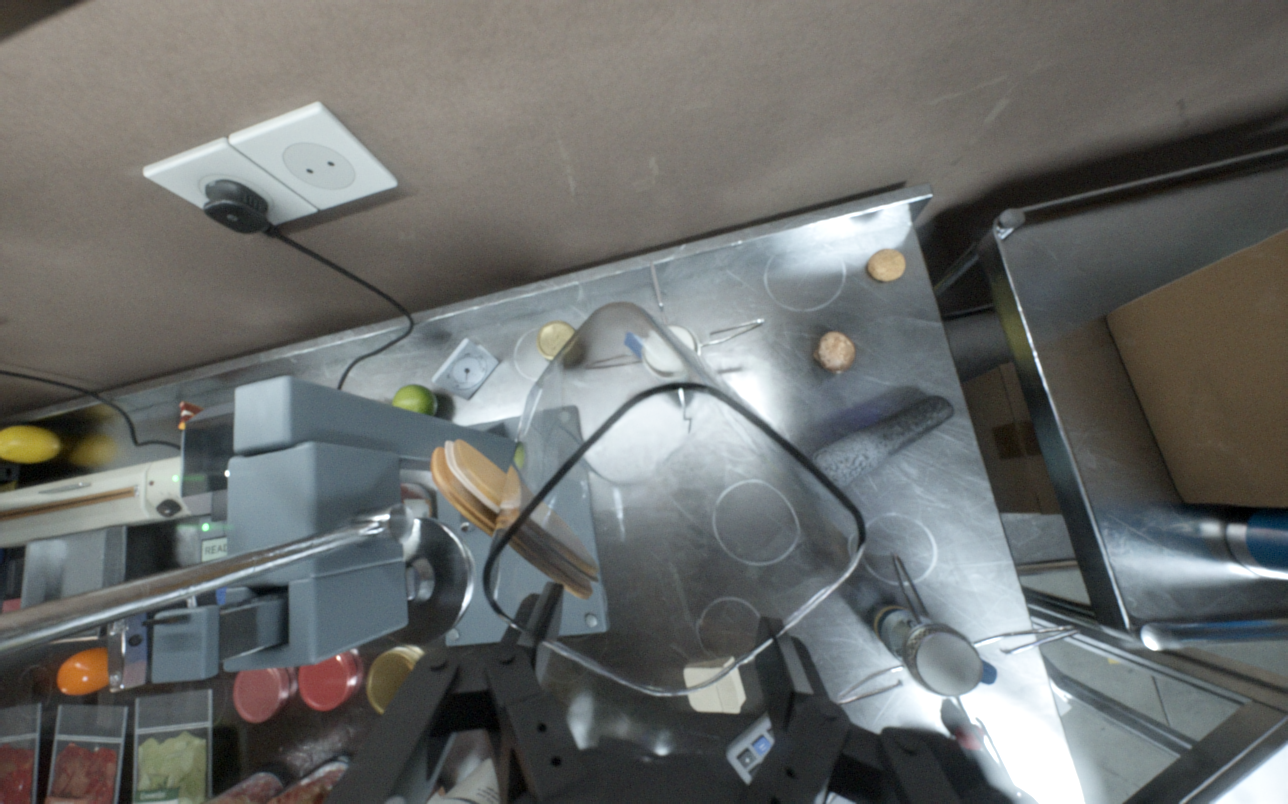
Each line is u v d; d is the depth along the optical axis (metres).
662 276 0.567
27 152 0.331
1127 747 1.068
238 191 0.372
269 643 0.238
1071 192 0.578
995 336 0.822
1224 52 0.394
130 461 0.747
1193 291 0.405
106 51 0.275
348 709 0.591
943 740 0.445
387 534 0.274
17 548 0.774
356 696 0.592
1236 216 0.482
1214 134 0.503
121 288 0.500
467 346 0.568
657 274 0.561
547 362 0.604
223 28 0.272
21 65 0.276
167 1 0.255
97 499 0.666
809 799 0.095
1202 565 0.444
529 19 0.291
